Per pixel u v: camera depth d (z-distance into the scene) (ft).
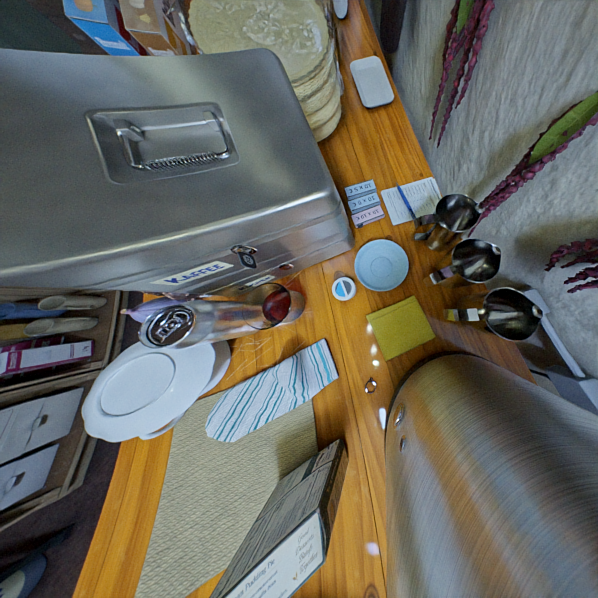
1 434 2.671
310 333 0.998
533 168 0.852
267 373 0.912
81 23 1.290
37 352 2.875
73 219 0.516
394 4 1.531
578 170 0.830
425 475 0.421
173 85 0.643
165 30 1.339
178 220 0.521
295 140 0.604
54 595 2.739
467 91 1.280
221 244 0.588
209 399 0.911
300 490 0.691
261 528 0.664
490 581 0.264
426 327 0.986
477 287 1.071
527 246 1.140
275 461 0.847
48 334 3.218
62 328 3.066
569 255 0.946
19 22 4.036
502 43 1.021
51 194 0.532
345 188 1.224
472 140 1.330
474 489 0.333
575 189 0.853
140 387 0.770
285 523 0.615
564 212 0.912
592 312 0.941
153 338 0.650
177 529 0.812
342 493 0.828
